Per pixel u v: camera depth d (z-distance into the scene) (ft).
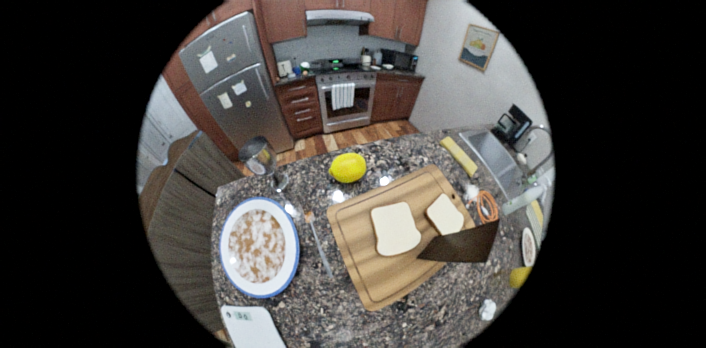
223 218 0.835
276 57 3.490
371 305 0.508
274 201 0.901
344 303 0.553
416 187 0.985
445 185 0.985
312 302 0.549
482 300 0.328
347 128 6.255
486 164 1.199
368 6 2.008
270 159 0.741
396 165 1.183
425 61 3.823
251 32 1.342
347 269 0.696
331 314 0.501
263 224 0.834
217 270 0.545
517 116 1.113
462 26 1.283
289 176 1.116
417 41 3.379
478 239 0.311
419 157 1.248
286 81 3.223
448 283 0.541
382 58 4.408
